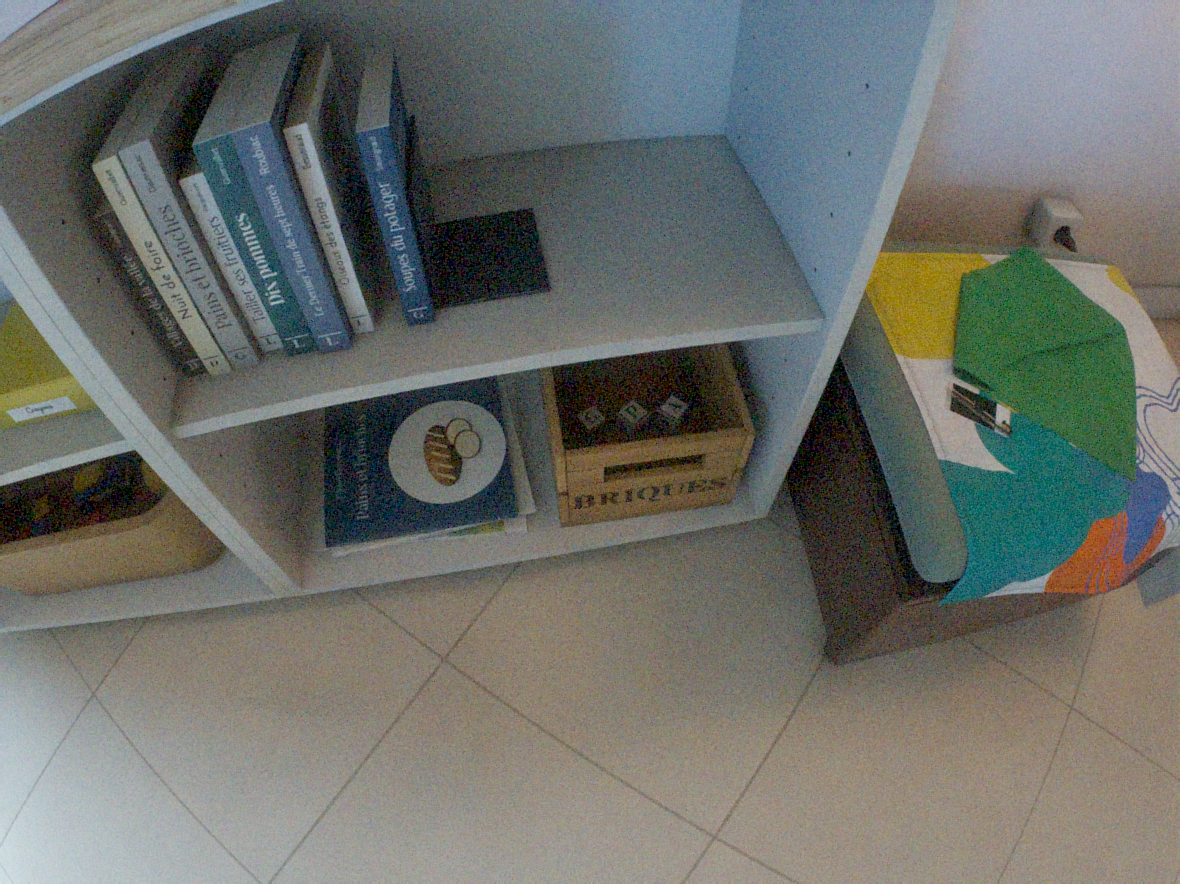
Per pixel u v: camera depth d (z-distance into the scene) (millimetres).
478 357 554
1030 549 541
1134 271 1047
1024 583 584
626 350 570
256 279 477
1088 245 972
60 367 497
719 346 794
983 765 787
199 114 424
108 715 824
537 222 629
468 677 869
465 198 649
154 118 356
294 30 496
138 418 491
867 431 658
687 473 792
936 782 783
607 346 561
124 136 352
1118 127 719
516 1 526
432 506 852
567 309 576
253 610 908
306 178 421
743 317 572
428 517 846
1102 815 726
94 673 852
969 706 828
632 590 922
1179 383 624
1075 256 721
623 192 649
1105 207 883
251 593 827
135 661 865
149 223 400
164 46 459
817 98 479
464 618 906
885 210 449
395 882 742
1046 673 840
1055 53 615
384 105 411
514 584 927
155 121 354
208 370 546
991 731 809
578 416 888
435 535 854
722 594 917
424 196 536
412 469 877
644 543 952
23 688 830
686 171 667
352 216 517
